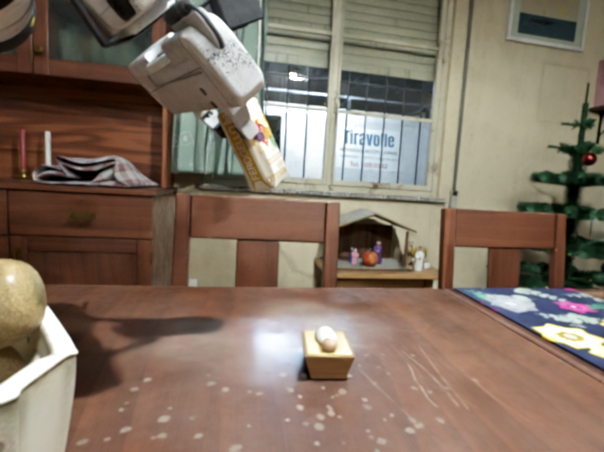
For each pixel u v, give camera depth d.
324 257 0.915
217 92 0.345
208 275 2.006
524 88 2.208
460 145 2.178
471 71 2.134
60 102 1.746
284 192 1.990
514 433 0.312
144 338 0.446
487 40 2.128
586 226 2.412
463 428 0.315
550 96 2.246
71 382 0.162
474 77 2.142
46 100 1.735
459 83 2.129
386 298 0.668
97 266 1.454
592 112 2.314
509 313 0.614
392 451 0.283
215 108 0.379
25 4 0.297
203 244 1.981
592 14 2.230
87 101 1.767
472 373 0.412
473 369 0.421
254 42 1.715
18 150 1.739
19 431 0.133
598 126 2.330
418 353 0.454
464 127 2.169
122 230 1.448
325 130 2.064
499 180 2.254
